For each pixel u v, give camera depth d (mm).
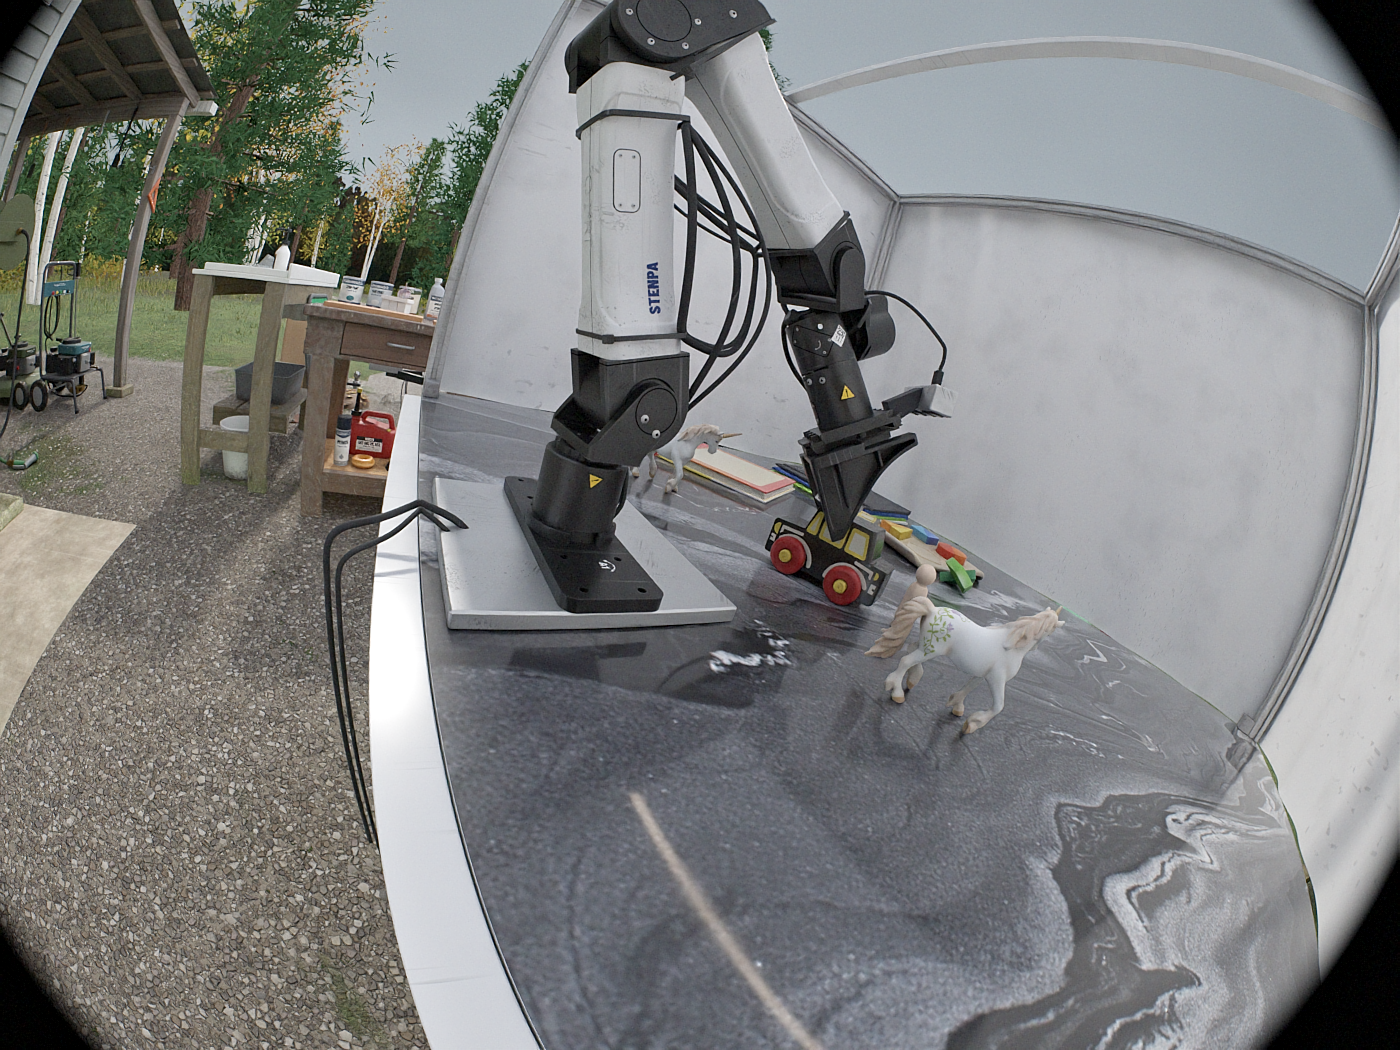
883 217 1121
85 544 646
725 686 259
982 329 915
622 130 225
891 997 87
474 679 200
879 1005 85
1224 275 394
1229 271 382
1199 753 253
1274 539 340
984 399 919
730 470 786
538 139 669
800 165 301
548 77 614
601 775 172
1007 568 835
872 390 1200
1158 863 125
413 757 147
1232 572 413
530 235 744
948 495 984
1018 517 826
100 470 936
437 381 718
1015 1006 70
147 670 556
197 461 1257
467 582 251
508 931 95
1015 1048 51
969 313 945
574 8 528
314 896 422
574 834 140
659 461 770
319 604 1110
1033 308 805
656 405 303
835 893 136
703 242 916
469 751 160
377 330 1394
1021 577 805
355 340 1363
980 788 208
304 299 1555
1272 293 298
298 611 1039
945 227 988
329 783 650
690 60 213
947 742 250
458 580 249
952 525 973
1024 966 89
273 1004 195
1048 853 154
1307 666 211
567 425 344
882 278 1149
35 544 451
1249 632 365
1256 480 379
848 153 932
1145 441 600
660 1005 83
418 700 176
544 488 319
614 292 271
